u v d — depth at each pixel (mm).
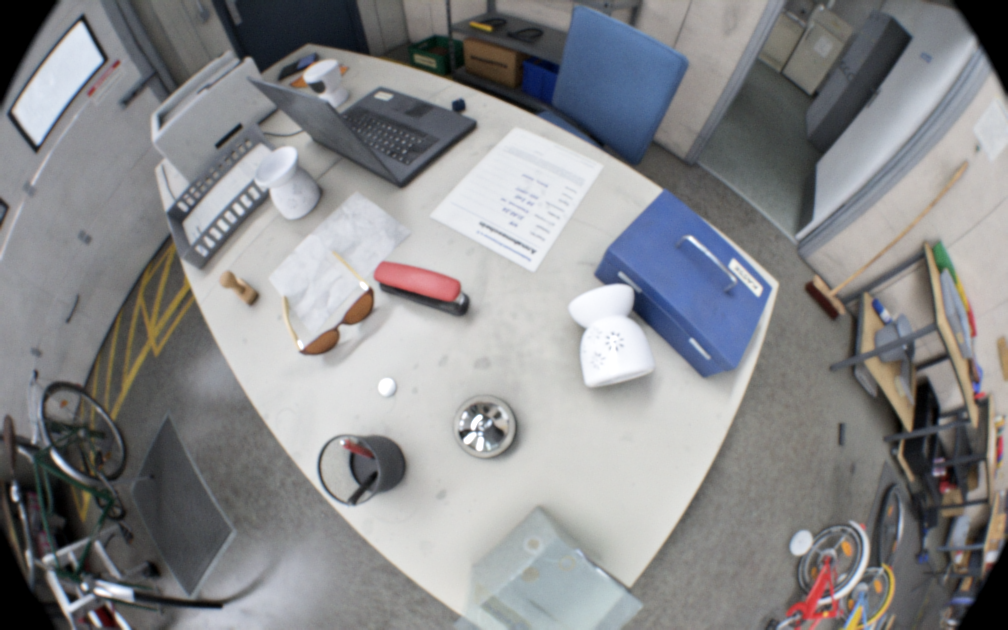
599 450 410
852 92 1273
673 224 443
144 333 1186
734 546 944
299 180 485
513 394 435
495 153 591
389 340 457
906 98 464
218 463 1002
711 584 887
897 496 851
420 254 508
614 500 385
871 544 788
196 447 1012
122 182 892
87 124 452
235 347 442
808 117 2142
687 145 1569
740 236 1485
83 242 757
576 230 531
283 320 462
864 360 980
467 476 395
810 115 2094
